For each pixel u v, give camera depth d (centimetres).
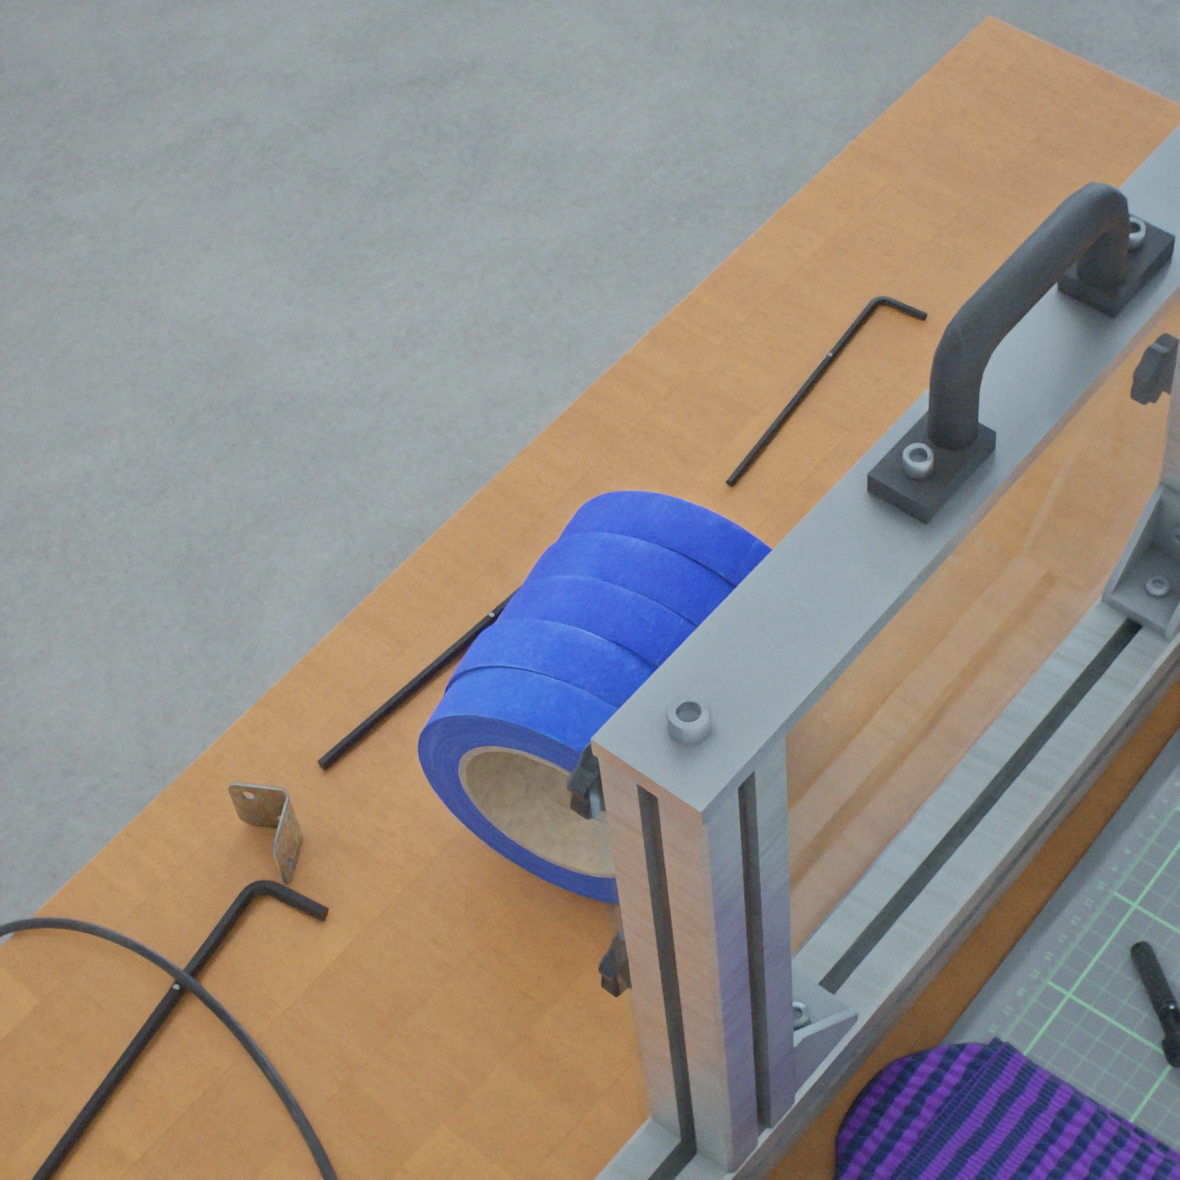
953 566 108.1
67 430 239.0
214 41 273.7
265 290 248.4
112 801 211.9
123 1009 97.9
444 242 250.4
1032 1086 90.9
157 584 226.2
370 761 104.3
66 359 244.9
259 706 106.5
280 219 254.6
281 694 106.8
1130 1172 88.7
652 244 247.8
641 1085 94.1
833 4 268.8
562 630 93.0
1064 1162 88.9
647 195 252.2
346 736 104.6
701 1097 83.3
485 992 97.1
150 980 98.6
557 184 254.3
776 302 118.7
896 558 71.4
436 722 93.6
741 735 68.1
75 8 279.9
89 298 250.0
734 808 68.6
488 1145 93.0
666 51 265.9
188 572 226.8
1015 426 74.1
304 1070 95.6
